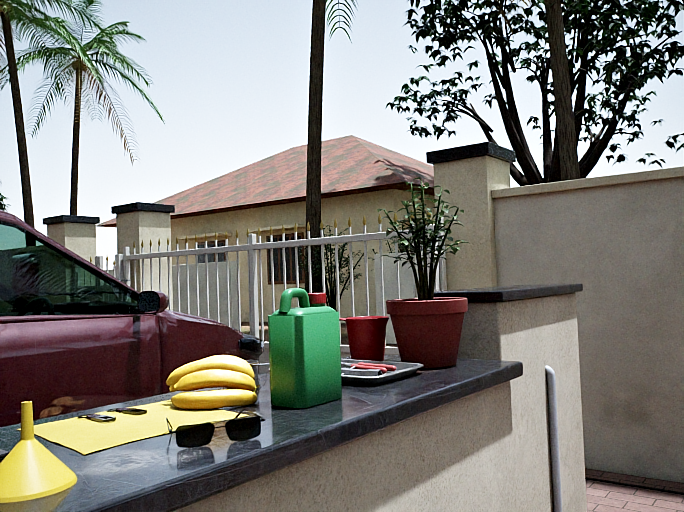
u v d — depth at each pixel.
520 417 1.858
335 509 1.063
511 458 1.666
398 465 1.226
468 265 3.697
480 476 1.512
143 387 2.991
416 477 1.277
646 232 3.189
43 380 2.608
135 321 2.997
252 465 0.874
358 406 1.168
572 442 2.226
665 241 3.137
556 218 3.462
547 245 3.491
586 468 3.360
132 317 2.988
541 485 1.966
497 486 1.587
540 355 2.017
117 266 5.585
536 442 1.950
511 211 3.617
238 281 4.721
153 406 1.238
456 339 1.631
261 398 1.285
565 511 2.130
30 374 2.568
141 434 1.007
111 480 0.776
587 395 3.359
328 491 1.051
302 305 1.231
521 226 3.581
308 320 1.176
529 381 1.930
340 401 1.222
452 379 1.432
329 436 1.013
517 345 1.868
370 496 1.146
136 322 3.000
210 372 1.199
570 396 2.234
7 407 2.486
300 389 1.160
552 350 2.109
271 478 0.945
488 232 3.622
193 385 1.194
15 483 0.725
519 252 3.588
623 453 3.251
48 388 2.622
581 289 2.335
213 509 0.853
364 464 1.136
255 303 4.608
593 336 3.342
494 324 1.782
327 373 1.213
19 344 2.548
